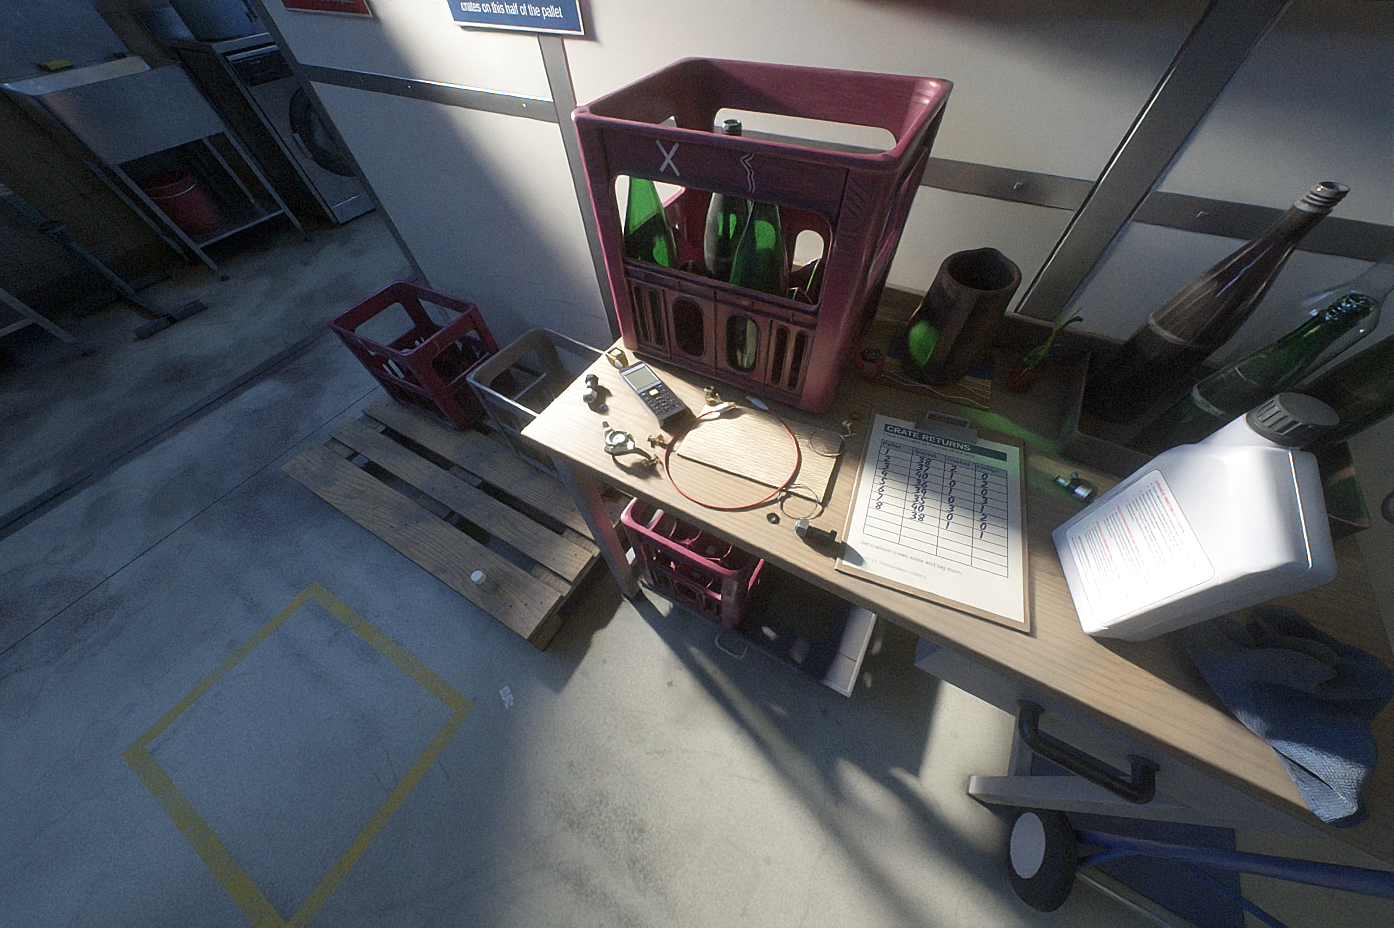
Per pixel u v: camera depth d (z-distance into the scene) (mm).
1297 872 545
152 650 1308
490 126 1011
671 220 774
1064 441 624
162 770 1125
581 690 1204
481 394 1260
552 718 1166
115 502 1638
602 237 633
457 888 974
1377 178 477
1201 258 590
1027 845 904
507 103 944
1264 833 983
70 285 2445
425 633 1310
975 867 966
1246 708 425
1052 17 506
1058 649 483
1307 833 457
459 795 1074
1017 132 589
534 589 1230
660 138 489
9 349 2234
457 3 834
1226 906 912
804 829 1014
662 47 723
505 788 1079
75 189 2343
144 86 2070
